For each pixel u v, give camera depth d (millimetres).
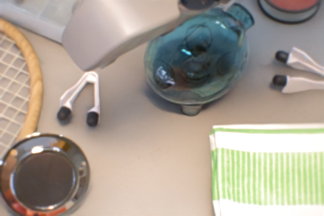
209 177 830
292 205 805
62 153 773
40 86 869
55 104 873
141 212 809
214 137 840
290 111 871
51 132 855
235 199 798
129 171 832
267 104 875
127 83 887
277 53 880
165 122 862
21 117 864
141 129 858
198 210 811
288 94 882
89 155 842
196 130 858
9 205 782
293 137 829
